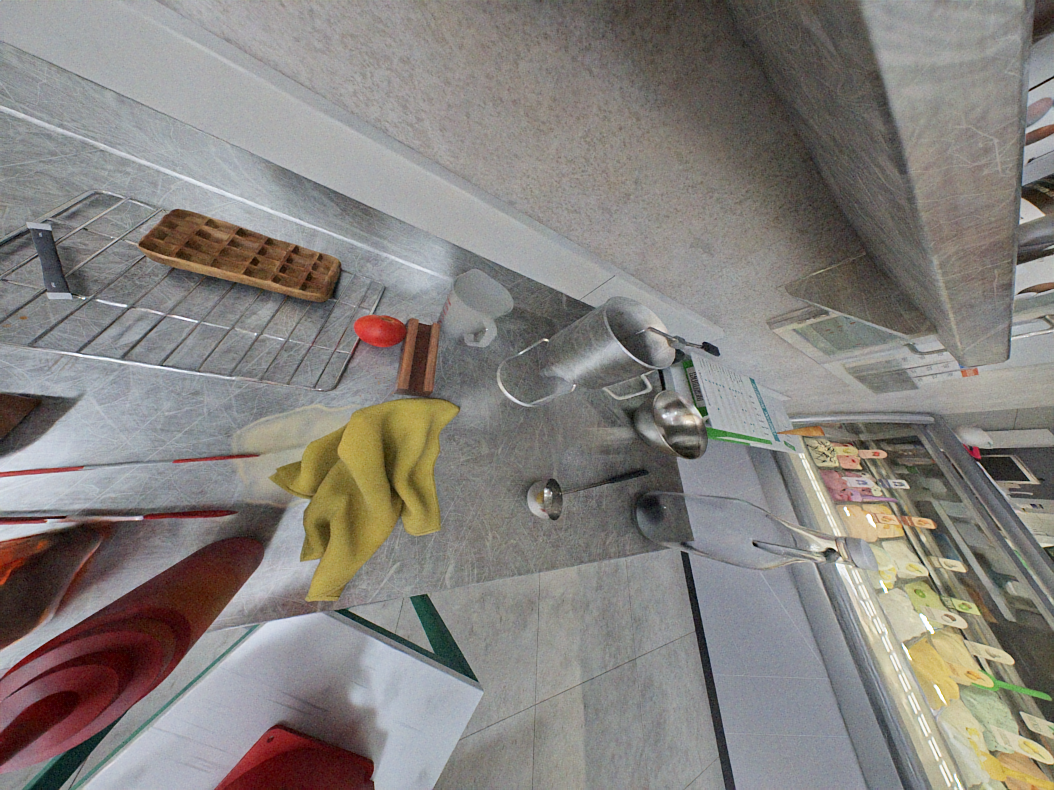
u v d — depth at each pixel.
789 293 0.505
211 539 0.242
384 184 0.329
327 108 0.270
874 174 0.179
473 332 0.494
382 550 0.300
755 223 0.395
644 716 1.214
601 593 1.348
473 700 0.332
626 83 0.258
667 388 0.774
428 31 0.233
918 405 1.254
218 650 0.714
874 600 1.244
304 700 0.267
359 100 0.280
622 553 0.467
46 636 0.187
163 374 0.268
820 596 1.187
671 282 0.524
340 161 0.306
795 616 1.233
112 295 0.272
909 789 0.919
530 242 0.404
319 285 0.351
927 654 1.201
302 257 0.352
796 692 1.161
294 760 0.241
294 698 0.264
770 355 0.815
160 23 0.215
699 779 1.228
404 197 0.344
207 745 0.231
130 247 0.294
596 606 1.307
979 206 0.159
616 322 0.386
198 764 0.226
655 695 1.280
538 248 0.415
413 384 0.368
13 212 0.260
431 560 0.320
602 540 0.457
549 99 0.272
